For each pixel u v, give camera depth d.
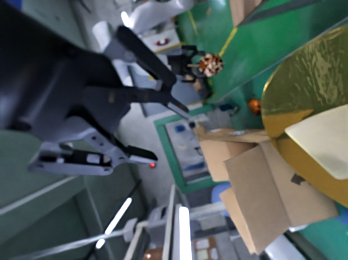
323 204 0.329
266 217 0.310
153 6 0.533
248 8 0.611
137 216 3.957
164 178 4.546
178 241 0.423
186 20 3.351
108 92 0.087
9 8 0.056
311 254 0.444
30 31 0.058
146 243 3.252
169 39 4.445
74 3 4.540
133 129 4.551
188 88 4.726
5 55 0.051
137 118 4.539
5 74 0.051
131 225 0.791
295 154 0.262
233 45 1.788
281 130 0.276
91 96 0.083
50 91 0.078
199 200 4.047
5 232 1.234
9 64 0.051
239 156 0.311
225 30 1.846
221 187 1.774
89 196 2.272
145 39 4.475
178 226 0.485
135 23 0.553
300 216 0.331
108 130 0.107
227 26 1.769
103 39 0.466
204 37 2.633
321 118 0.156
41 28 0.063
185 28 3.682
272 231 0.310
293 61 0.201
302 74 0.195
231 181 0.293
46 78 0.073
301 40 0.962
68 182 1.986
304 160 0.246
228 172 0.294
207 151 0.676
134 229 0.773
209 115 1.296
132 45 0.088
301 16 0.910
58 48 0.072
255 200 0.307
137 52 0.091
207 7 2.105
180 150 4.506
